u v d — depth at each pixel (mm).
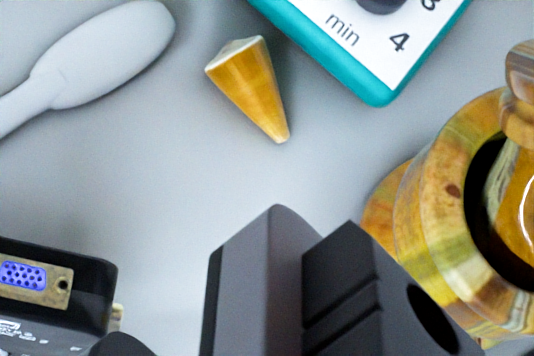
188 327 534
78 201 534
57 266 427
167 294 535
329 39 556
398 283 106
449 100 590
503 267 499
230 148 557
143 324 529
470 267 478
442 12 572
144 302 531
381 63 558
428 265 497
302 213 559
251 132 561
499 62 602
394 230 518
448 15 572
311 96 573
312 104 572
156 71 556
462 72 595
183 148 551
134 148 546
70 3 553
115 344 122
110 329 456
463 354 107
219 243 546
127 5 553
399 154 577
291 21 557
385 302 101
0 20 543
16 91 531
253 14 574
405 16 566
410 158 578
